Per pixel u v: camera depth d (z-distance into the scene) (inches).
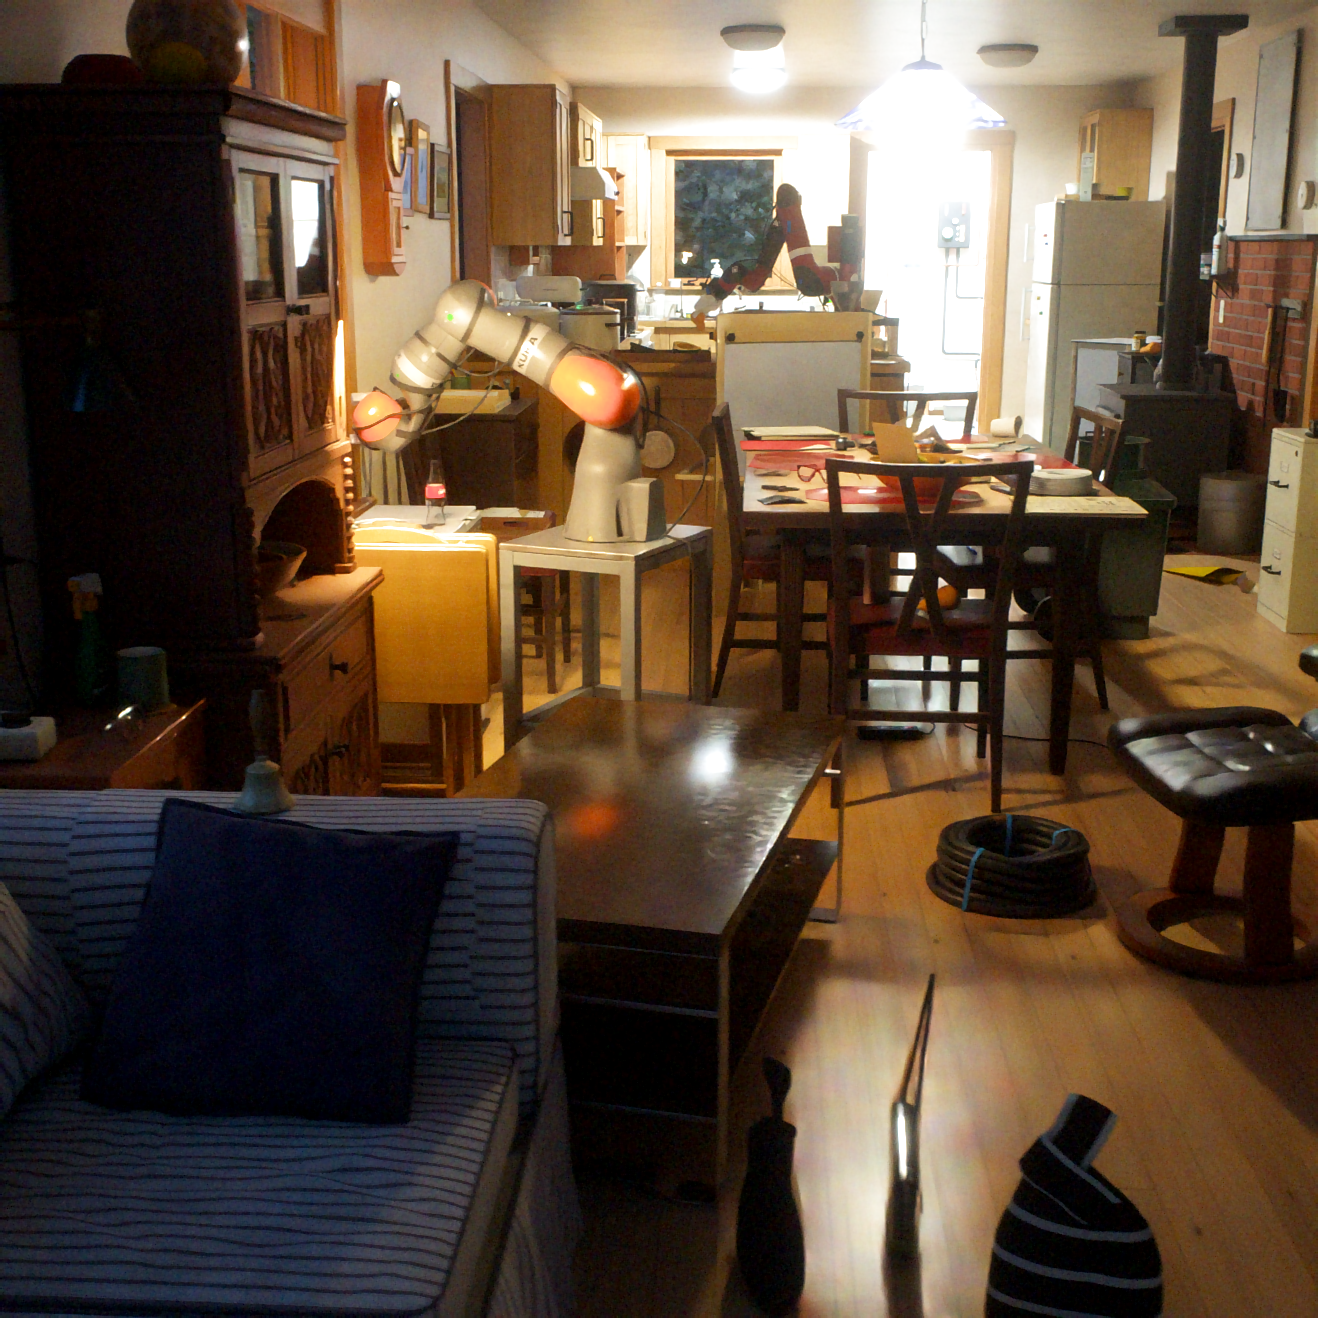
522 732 170.23
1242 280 337.53
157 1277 66.44
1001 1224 87.91
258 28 186.32
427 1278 66.64
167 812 86.19
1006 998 127.22
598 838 110.37
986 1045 119.75
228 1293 65.67
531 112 310.65
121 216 111.33
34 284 112.76
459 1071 82.86
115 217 111.37
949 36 341.22
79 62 111.19
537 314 288.03
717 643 240.82
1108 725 199.64
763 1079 114.86
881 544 175.54
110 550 116.93
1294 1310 89.94
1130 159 422.71
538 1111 87.09
